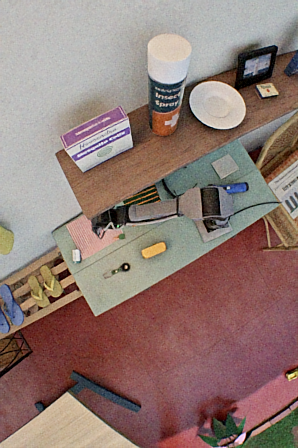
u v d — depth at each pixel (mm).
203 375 1725
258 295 1803
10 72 263
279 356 1735
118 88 433
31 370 1721
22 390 1693
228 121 514
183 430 1655
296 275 1819
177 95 380
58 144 500
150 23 307
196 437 1643
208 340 1762
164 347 1757
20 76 281
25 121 374
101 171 515
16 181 528
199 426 1660
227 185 1003
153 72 328
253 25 399
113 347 1756
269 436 1606
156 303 1800
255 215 1030
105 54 332
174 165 517
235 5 323
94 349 1753
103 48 317
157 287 1815
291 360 1727
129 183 512
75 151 415
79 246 1013
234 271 1827
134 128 528
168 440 1641
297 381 1698
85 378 1689
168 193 1009
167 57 293
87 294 990
